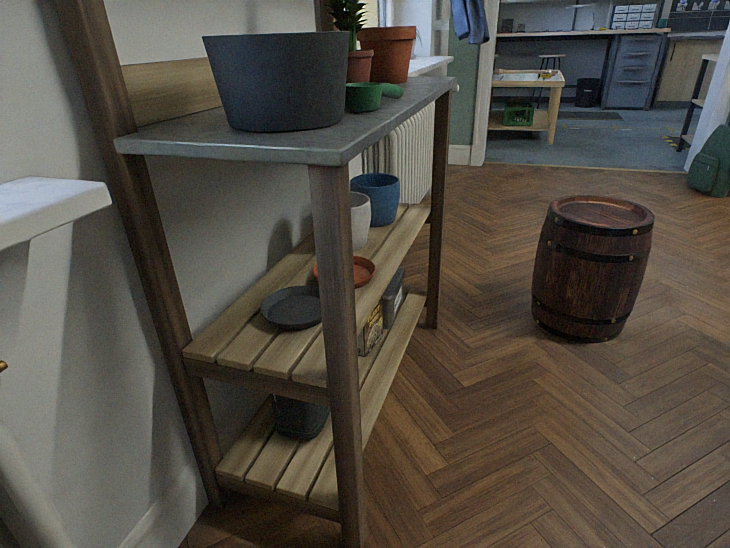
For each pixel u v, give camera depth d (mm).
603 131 4619
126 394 809
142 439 861
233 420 1143
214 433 986
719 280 1921
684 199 2800
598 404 1319
